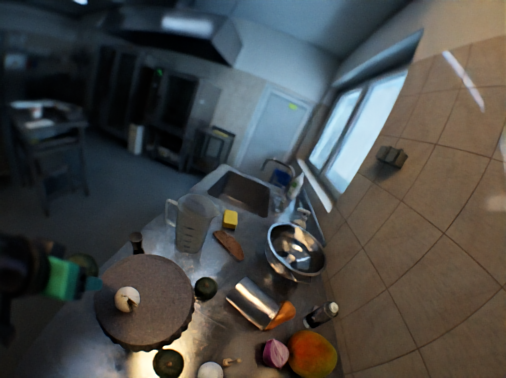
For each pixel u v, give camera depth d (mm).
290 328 376
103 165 1628
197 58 2307
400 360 189
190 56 2290
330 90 2308
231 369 225
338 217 846
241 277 494
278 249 674
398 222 454
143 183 1792
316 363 224
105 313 181
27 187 635
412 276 315
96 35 1894
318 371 211
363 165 801
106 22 1166
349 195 830
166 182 2063
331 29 1512
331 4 1077
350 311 452
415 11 494
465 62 243
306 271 585
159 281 318
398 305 305
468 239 204
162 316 248
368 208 641
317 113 2481
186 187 2194
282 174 2368
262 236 747
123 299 210
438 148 369
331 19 1322
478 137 224
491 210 164
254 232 749
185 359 210
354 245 625
